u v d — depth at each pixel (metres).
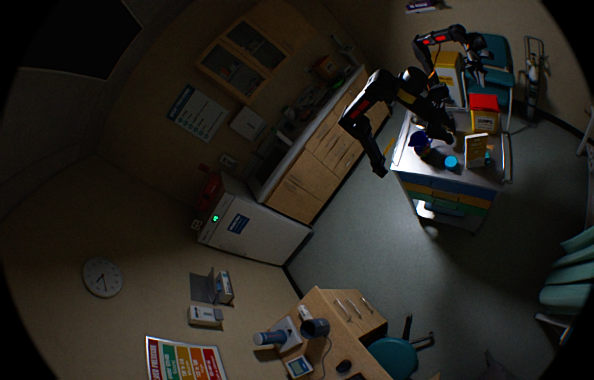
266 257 1.963
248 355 0.780
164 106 1.374
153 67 1.113
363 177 2.073
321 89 1.934
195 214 1.911
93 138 0.928
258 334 0.825
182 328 0.677
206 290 1.092
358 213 1.905
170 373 0.362
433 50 1.215
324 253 1.969
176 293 0.875
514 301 0.415
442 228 1.191
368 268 1.529
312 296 1.006
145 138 1.395
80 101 0.486
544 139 0.456
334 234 2.001
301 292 1.906
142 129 1.339
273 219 1.780
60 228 0.360
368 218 1.789
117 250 0.729
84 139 0.768
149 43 0.924
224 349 0.727
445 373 0.498
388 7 1.059
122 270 0.660
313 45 1.779
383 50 1.786
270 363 0.797
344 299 1.113
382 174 0.863
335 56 1.966
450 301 0.858
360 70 1.581
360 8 1.291
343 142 1.914
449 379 0.432
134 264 0.778
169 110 1.412
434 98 0.307
